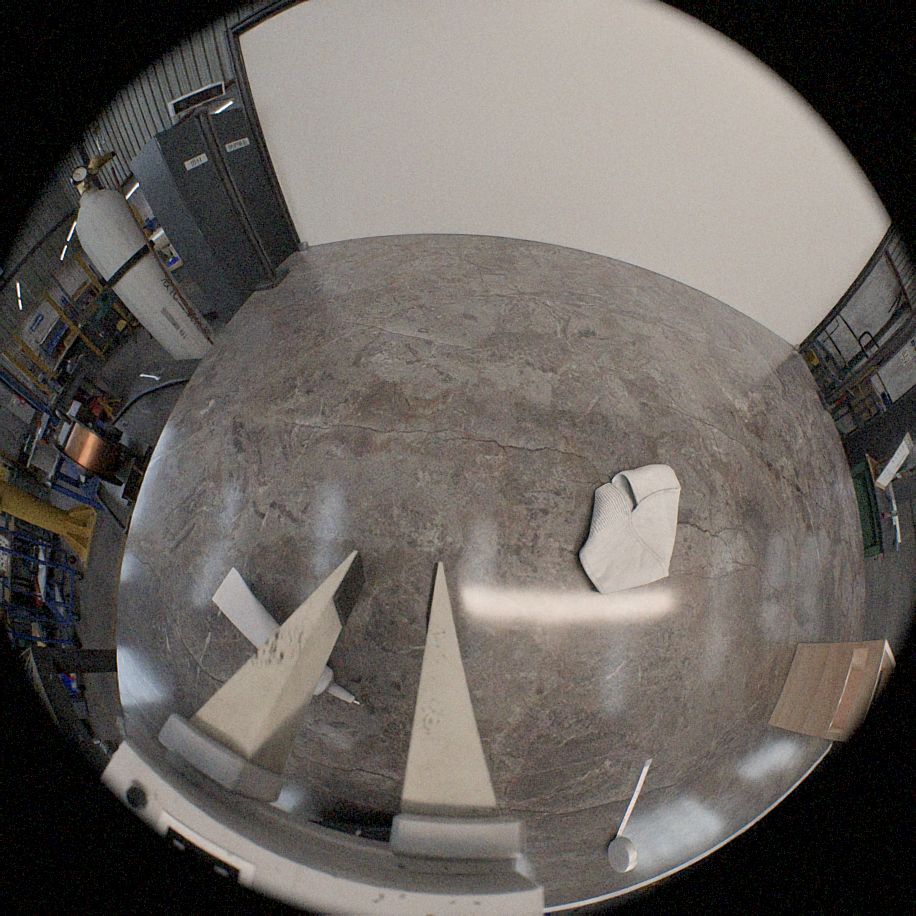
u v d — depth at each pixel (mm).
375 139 271
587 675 157
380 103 204
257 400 281
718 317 373
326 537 213
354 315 339
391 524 219
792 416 266
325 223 434
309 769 107
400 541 213
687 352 313
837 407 899
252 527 214
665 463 237
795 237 159
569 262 409
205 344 770
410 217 430
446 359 296
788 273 238
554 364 292
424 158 311
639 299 366
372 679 160
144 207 1537
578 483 231
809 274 194
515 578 198
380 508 225
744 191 168
